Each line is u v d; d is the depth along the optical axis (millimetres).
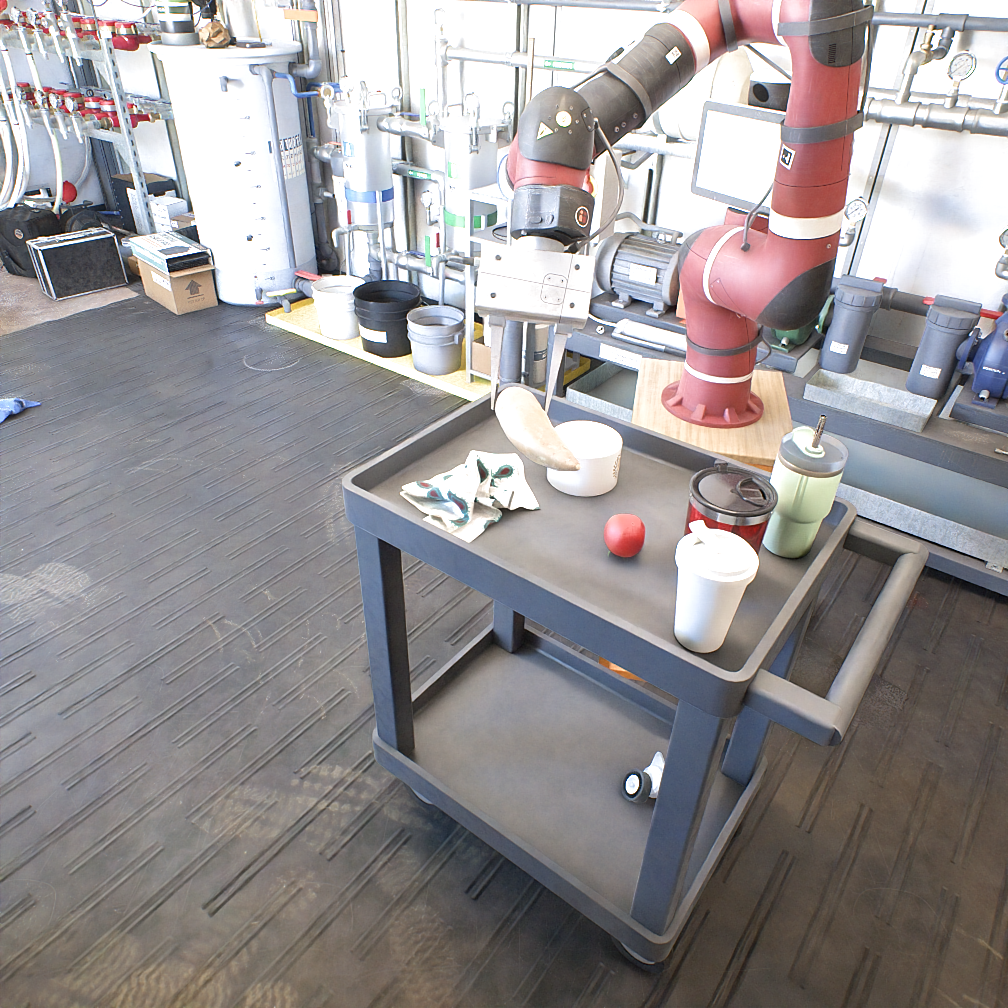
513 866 1549
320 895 1492
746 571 883
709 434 1491
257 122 3521
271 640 2048
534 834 1415
